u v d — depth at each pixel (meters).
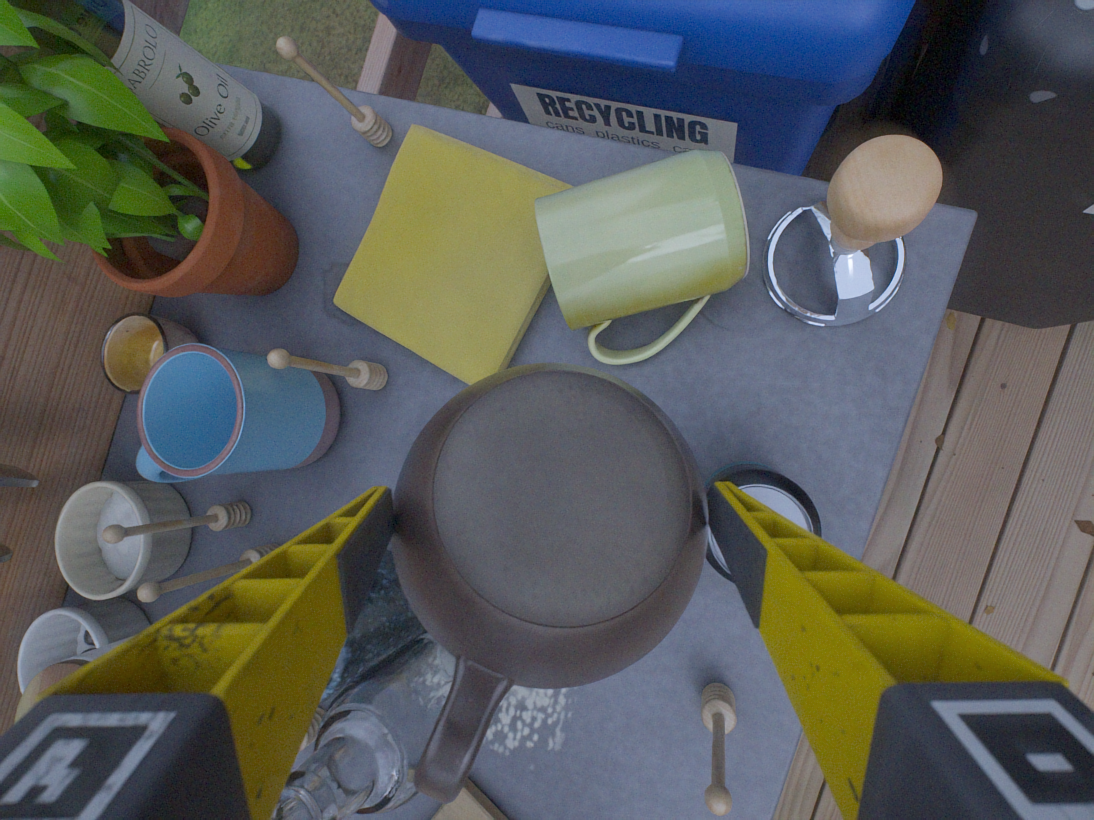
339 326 0.453
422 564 0.138
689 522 0.140
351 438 0.445
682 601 0.146
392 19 0.570
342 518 0.131
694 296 0.338
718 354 0.377
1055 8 0.359
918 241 0.350
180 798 0.066
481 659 0.141
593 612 0.128
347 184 0.459
